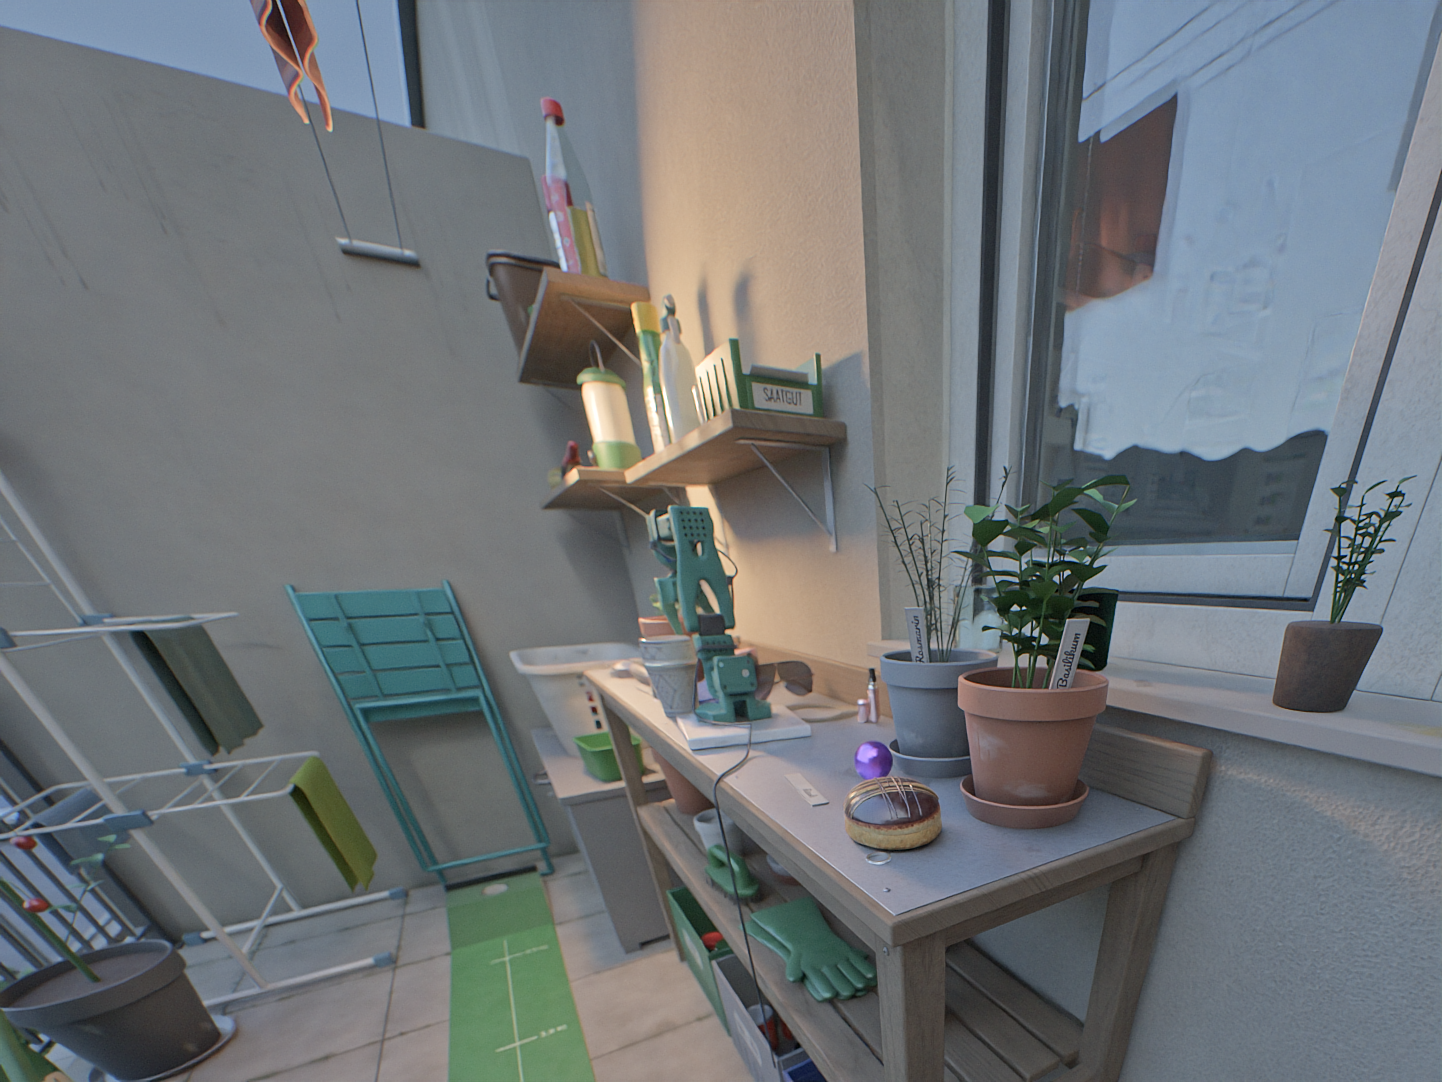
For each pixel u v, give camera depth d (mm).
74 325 1321
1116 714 600
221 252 1387
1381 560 485
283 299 1468
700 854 1253
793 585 1097
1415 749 383
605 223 1286
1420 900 433
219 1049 1462
